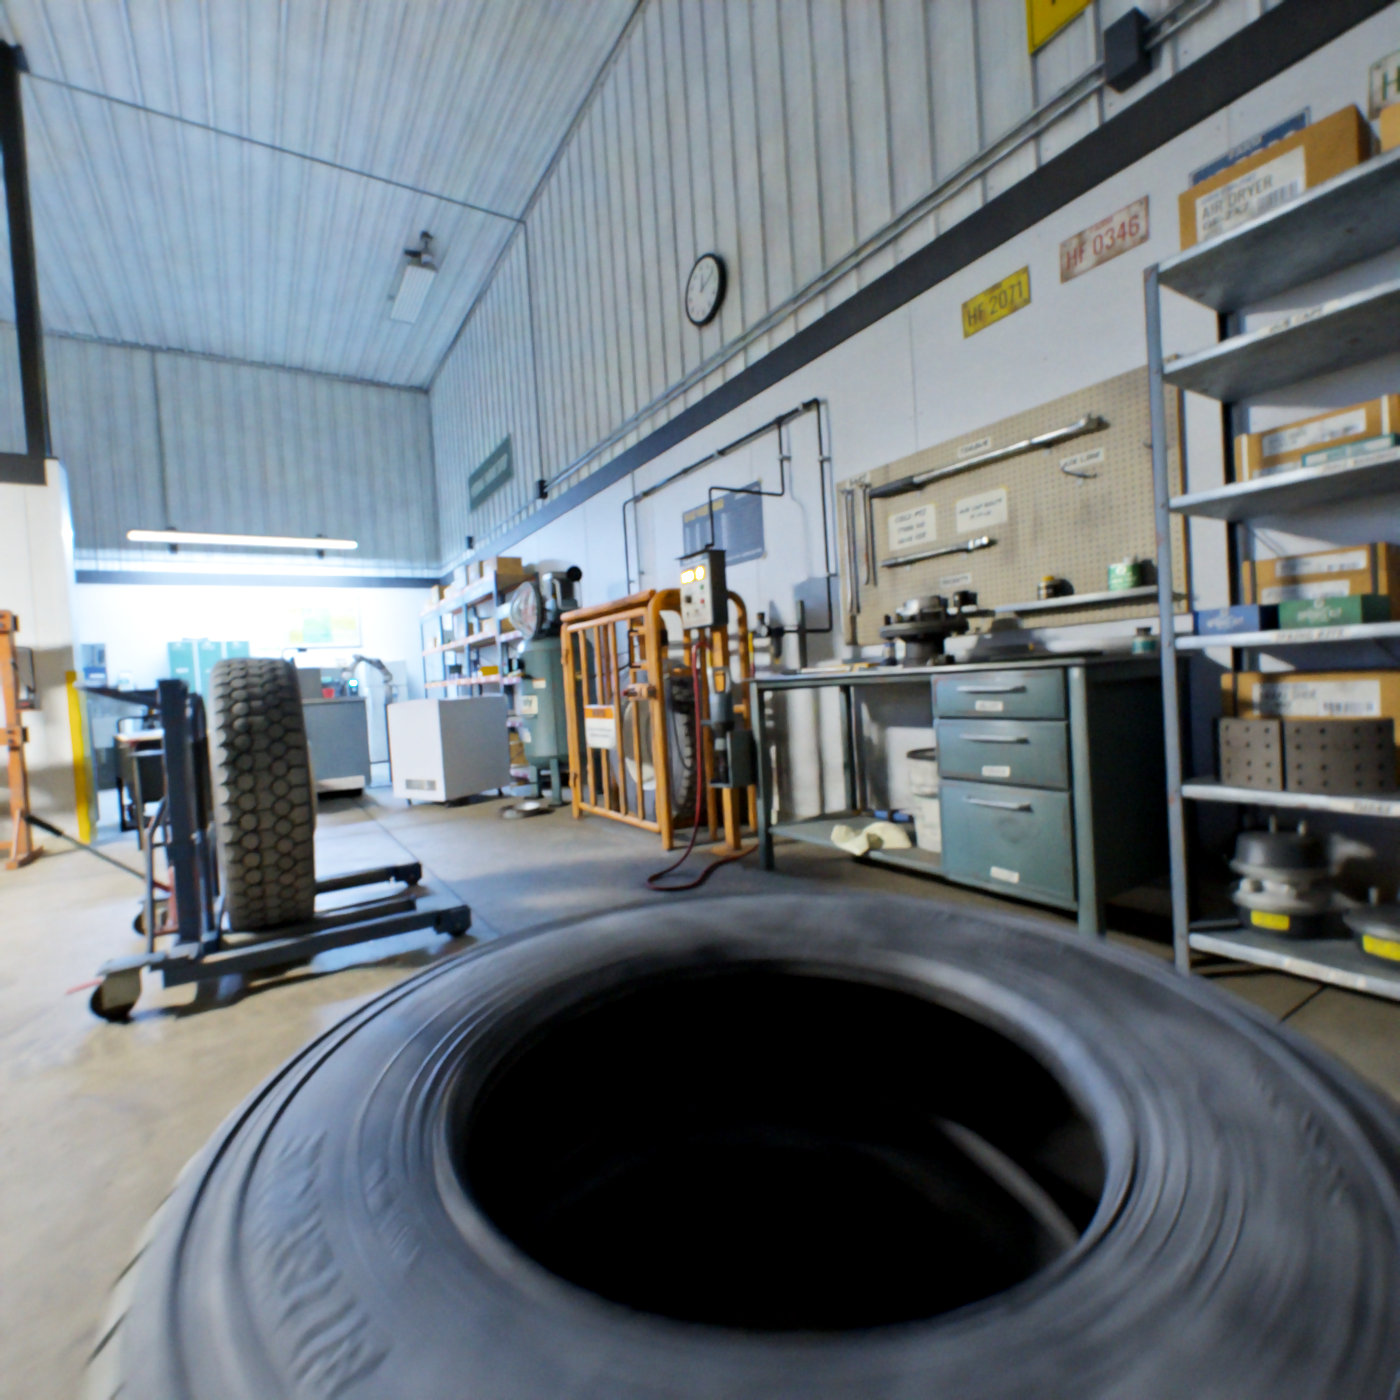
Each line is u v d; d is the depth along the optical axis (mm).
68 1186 1372
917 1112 906
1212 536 2240
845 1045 1150
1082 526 2557
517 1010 822
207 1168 551
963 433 2977
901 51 3114
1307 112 1978
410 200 6676
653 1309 996
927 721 3235
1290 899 1829
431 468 10853
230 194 6452
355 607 10254
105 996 2087
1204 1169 488
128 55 5001
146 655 8973
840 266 3502
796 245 3758
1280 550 2096
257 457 9639
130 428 8914
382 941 2645
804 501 3837
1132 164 2364
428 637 10800
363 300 8249
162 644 9061
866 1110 957
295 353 9451
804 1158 992
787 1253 1086
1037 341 2680
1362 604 1638
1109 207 2434
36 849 4725
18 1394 955
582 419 6176
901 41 3110
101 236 6904
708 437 4568
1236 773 1861
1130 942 2211
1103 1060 650
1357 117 1630
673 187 4720
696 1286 1006
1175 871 1940
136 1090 1706
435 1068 693
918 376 3151
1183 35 2217
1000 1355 369
